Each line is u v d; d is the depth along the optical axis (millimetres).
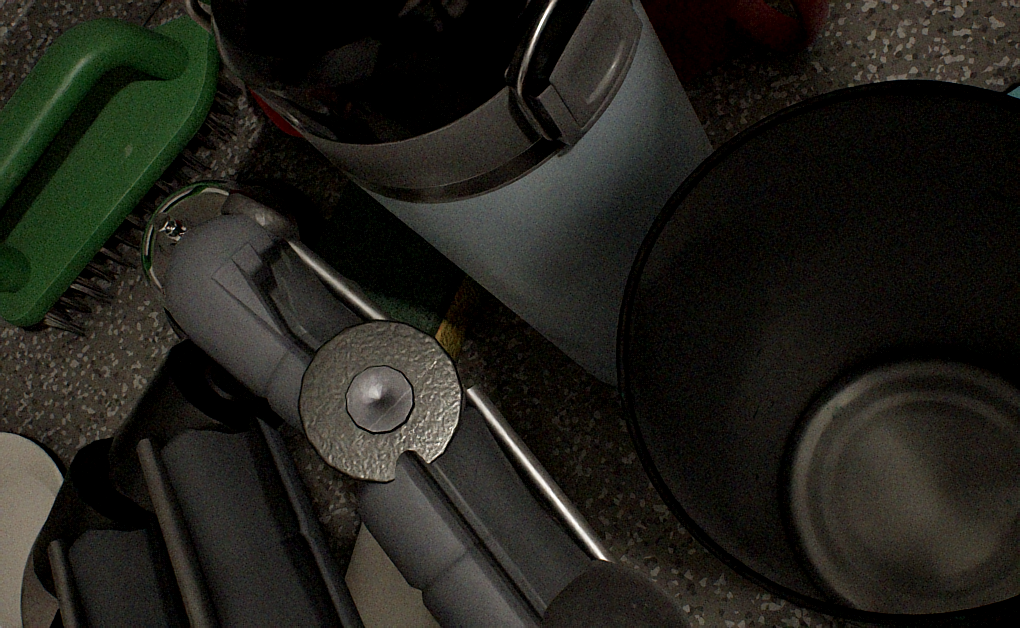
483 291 465
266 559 100
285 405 102
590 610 94
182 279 103
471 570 95
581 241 283
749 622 396
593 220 277
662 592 100
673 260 246
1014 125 221
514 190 251
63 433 528
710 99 460
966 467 383
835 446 400
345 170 254
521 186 250
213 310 102
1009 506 374
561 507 103
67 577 116
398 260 453
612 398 438
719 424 310
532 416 448
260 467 107
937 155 248
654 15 419
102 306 542
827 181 262
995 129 227
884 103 229
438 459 98
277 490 106
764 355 335
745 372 327
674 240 242
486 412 105
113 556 116
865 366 404
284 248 106
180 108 512
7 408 545
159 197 549
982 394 387
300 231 496
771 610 395
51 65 481
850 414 401
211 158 545
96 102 532
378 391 99
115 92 530
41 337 550
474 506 98
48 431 532
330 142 234
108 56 484
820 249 298
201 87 513
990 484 378
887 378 400
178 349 113
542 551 98
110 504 119
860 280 327
